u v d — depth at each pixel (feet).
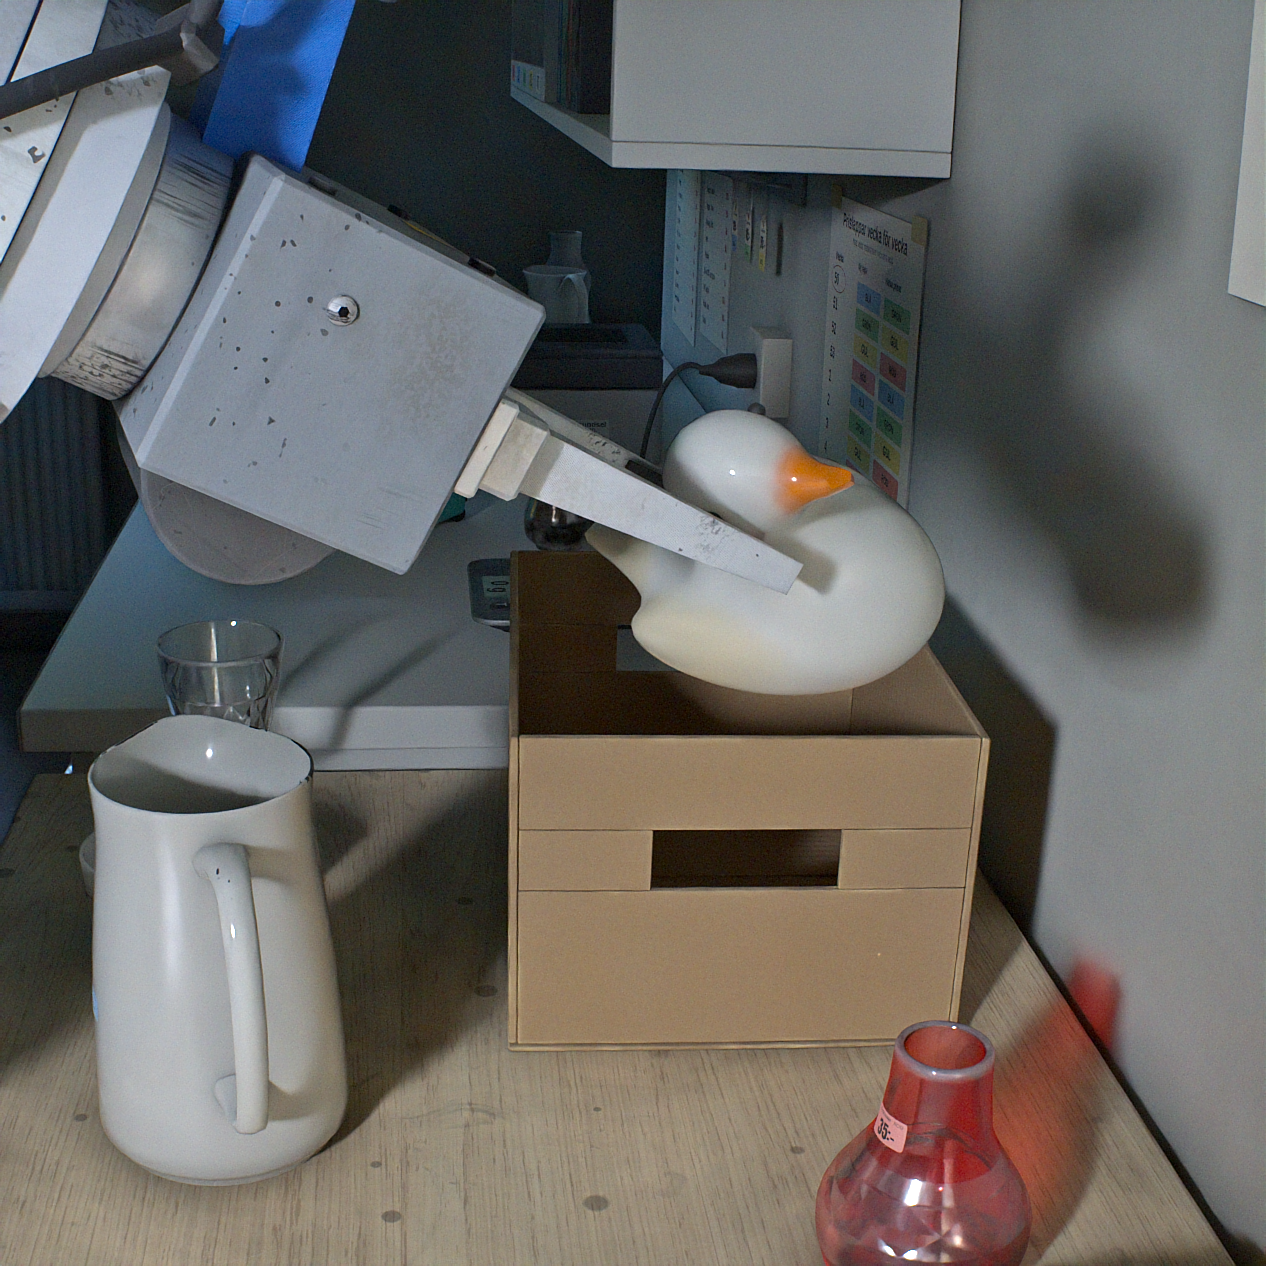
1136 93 2.894
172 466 1.083
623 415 6.244
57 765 10.846
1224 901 2.603
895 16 3.823
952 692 3.040
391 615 4.750
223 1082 2.485
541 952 2.906
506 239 12.293
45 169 0.989
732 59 3.814
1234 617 2.577
